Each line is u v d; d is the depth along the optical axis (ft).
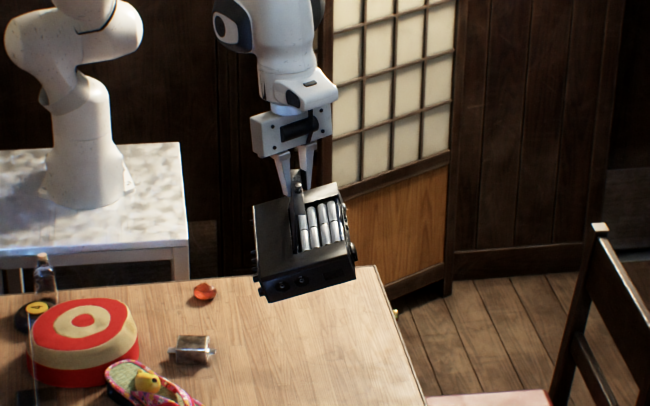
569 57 12.783
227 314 8.904
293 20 7.232
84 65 12.111
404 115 12.213
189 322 8.827
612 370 12.446
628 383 12.290
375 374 8.389
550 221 13.521
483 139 13.019
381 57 11.835
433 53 12.171
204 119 12.503
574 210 13.507
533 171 13.249
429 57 12.132
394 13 11.732
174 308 8.956
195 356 8.434
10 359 8.489
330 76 11.535
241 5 7.387
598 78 12.922
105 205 9.791
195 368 8.425
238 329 8.767
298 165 12.678
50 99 9.517
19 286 10.884
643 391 8.265
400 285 12.971
